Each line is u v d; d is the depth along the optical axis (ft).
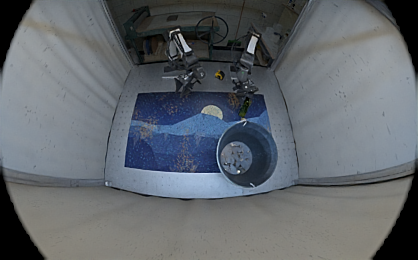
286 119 2.928
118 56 2.541
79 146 1.466
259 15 4.978
